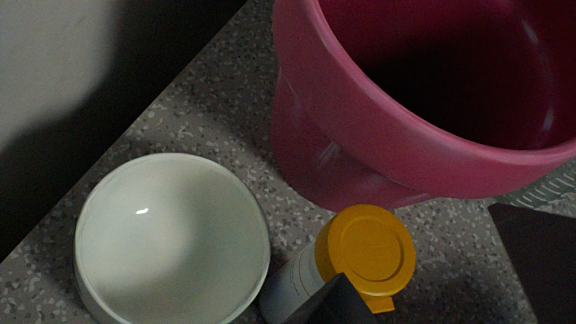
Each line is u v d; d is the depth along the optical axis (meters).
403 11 0.303
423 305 0.304
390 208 0.285
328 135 0.216
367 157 0.211
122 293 0.253
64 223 0.265
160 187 0.268
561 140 0.232
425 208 0.330
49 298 0.250
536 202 0.357
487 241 0.334
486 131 0.287
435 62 0.315
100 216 0.254
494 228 0.339
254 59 0.338
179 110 0.308
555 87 0.262
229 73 0.328
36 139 0.336
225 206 0.269
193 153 0.300
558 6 0.261
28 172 0.358
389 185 0.241
